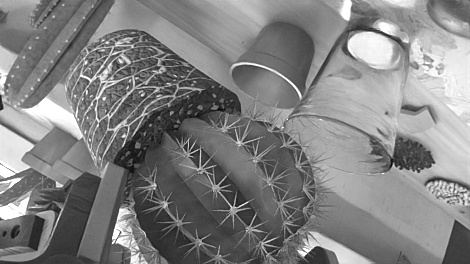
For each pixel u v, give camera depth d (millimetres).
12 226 145
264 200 112
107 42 148
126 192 147
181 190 115
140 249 126
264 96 429
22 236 139
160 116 126
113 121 128
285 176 120
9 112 755
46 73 324
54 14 343
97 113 134
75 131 577
